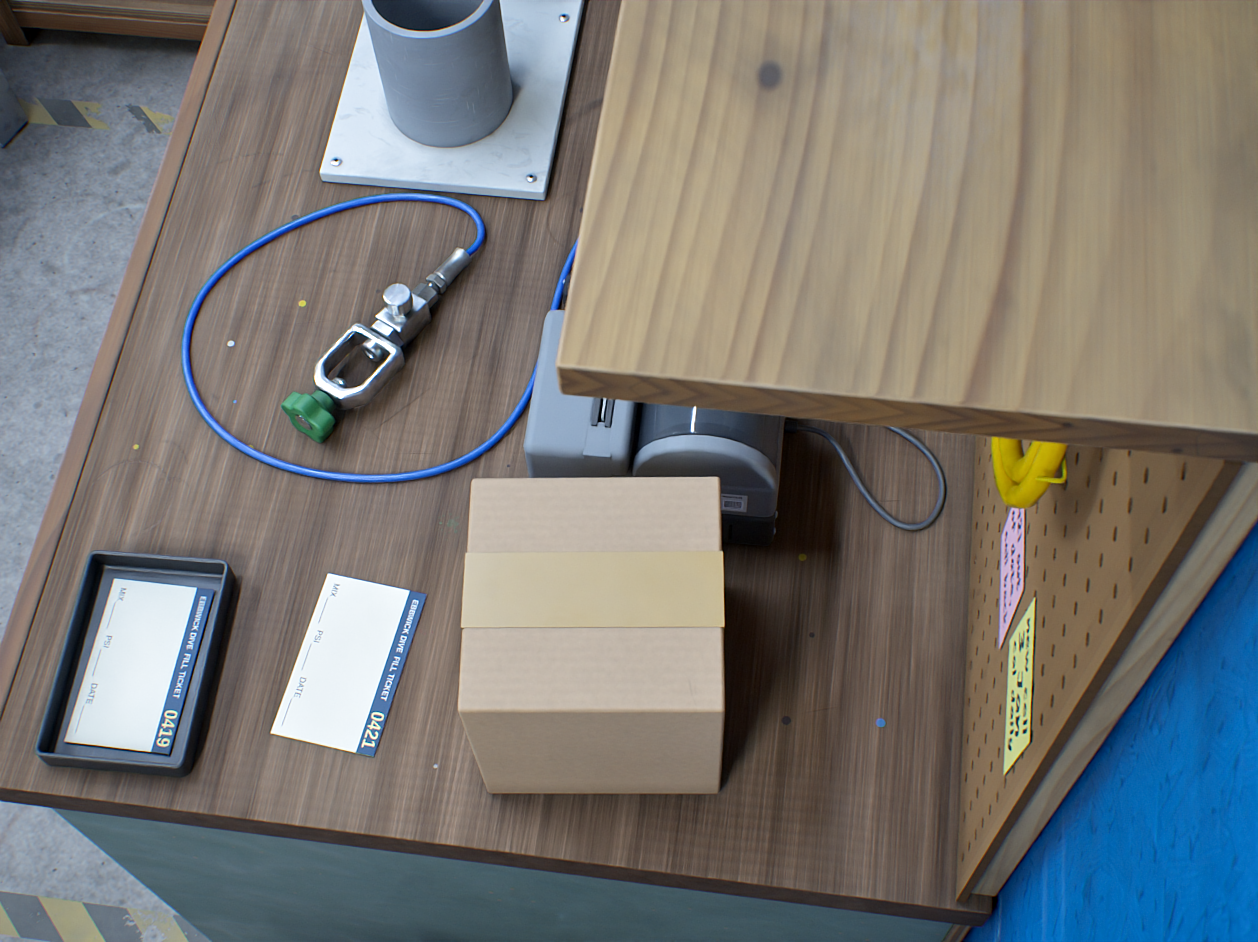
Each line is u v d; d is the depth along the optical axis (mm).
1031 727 808
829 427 1183
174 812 1075
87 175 2468
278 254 1276
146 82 2550
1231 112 548
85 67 2570
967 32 569
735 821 1051
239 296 1259
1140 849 676
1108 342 508
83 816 1169
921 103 555
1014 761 849
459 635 1119
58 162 2482
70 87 2552
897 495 1155
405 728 1089
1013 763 852
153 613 1130
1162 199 532
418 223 1284
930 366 506
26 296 2368
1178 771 629
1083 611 708
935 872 1030
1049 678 773
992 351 508
